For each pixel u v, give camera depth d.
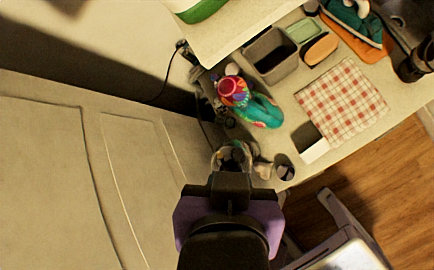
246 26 0.224
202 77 0.768
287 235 1.203
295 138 0.576
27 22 0.265
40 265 0.123
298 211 1.333
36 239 0.134
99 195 0.235
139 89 0.700
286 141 0.590
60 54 0.386
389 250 0.936
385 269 0.358
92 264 0.169
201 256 0.101
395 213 0.959
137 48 0.517
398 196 0.964
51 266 0.131
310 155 0.467
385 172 1.035
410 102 0.395
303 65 0.573
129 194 0.280
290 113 0.589
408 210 0.910
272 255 0.137
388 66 0.431
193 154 0.524
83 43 0.401
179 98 0.902
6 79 0.173
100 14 0.358
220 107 0.620
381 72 0.444
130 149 0.336
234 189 0.136
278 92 0.612
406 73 0.368
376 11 0.438
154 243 0.263
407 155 0.957
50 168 0.189
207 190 0.173
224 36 0.239
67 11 0.303
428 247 0.783
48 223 0.154
